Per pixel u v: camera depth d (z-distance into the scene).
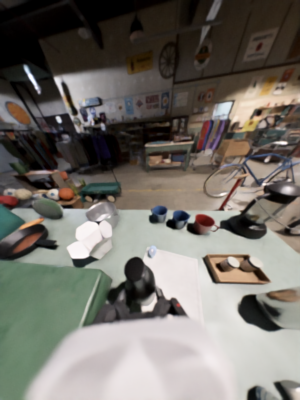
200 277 0.338
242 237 0.444
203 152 5.311
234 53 3.643
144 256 0.411
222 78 4.045
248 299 0.287
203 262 0.375
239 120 4.636
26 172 1.817
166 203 1.925
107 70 4.234
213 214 0.574
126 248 0.447
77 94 4.832
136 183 2.825
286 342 0.227
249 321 0.255
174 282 0.332
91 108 5.118
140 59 3.952
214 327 0.252
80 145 3.340
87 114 5.295
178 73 4.082
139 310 0.286
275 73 3.831
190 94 4.430
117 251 0.439
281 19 3.158
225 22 3.286
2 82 5.418
